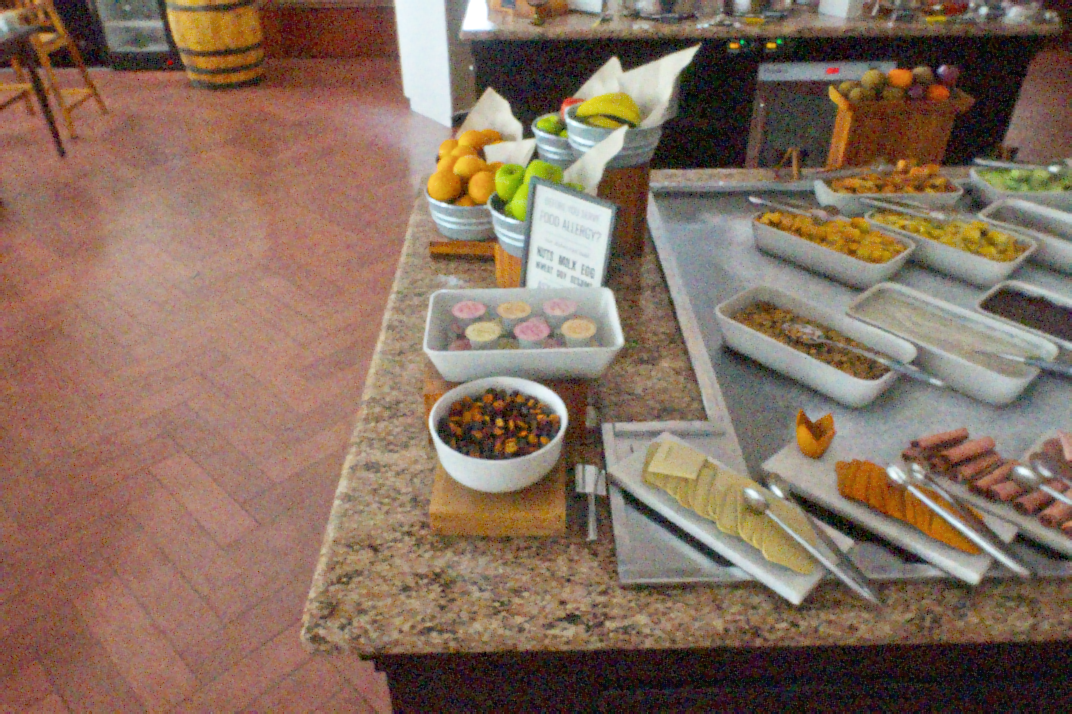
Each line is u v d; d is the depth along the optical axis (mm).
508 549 1086
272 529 2367
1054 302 1529
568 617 994
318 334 3253
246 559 2272
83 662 1998
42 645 2039
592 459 1236
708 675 1164
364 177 4657
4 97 6019
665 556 1072
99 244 3946
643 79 1756
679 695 1182
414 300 1643
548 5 3881
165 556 2282
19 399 2900
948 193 1929
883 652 1121
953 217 1827
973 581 1008
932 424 1322
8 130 5386
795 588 990
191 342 3208
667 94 1685
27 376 3019
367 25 6817
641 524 1120
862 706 1216
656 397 1366
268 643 2041
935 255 1727
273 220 4170
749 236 1911
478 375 1218
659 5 3813
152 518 2406
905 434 1301
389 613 1000
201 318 3361
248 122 5501
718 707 1210
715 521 1085
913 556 1070
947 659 1133
